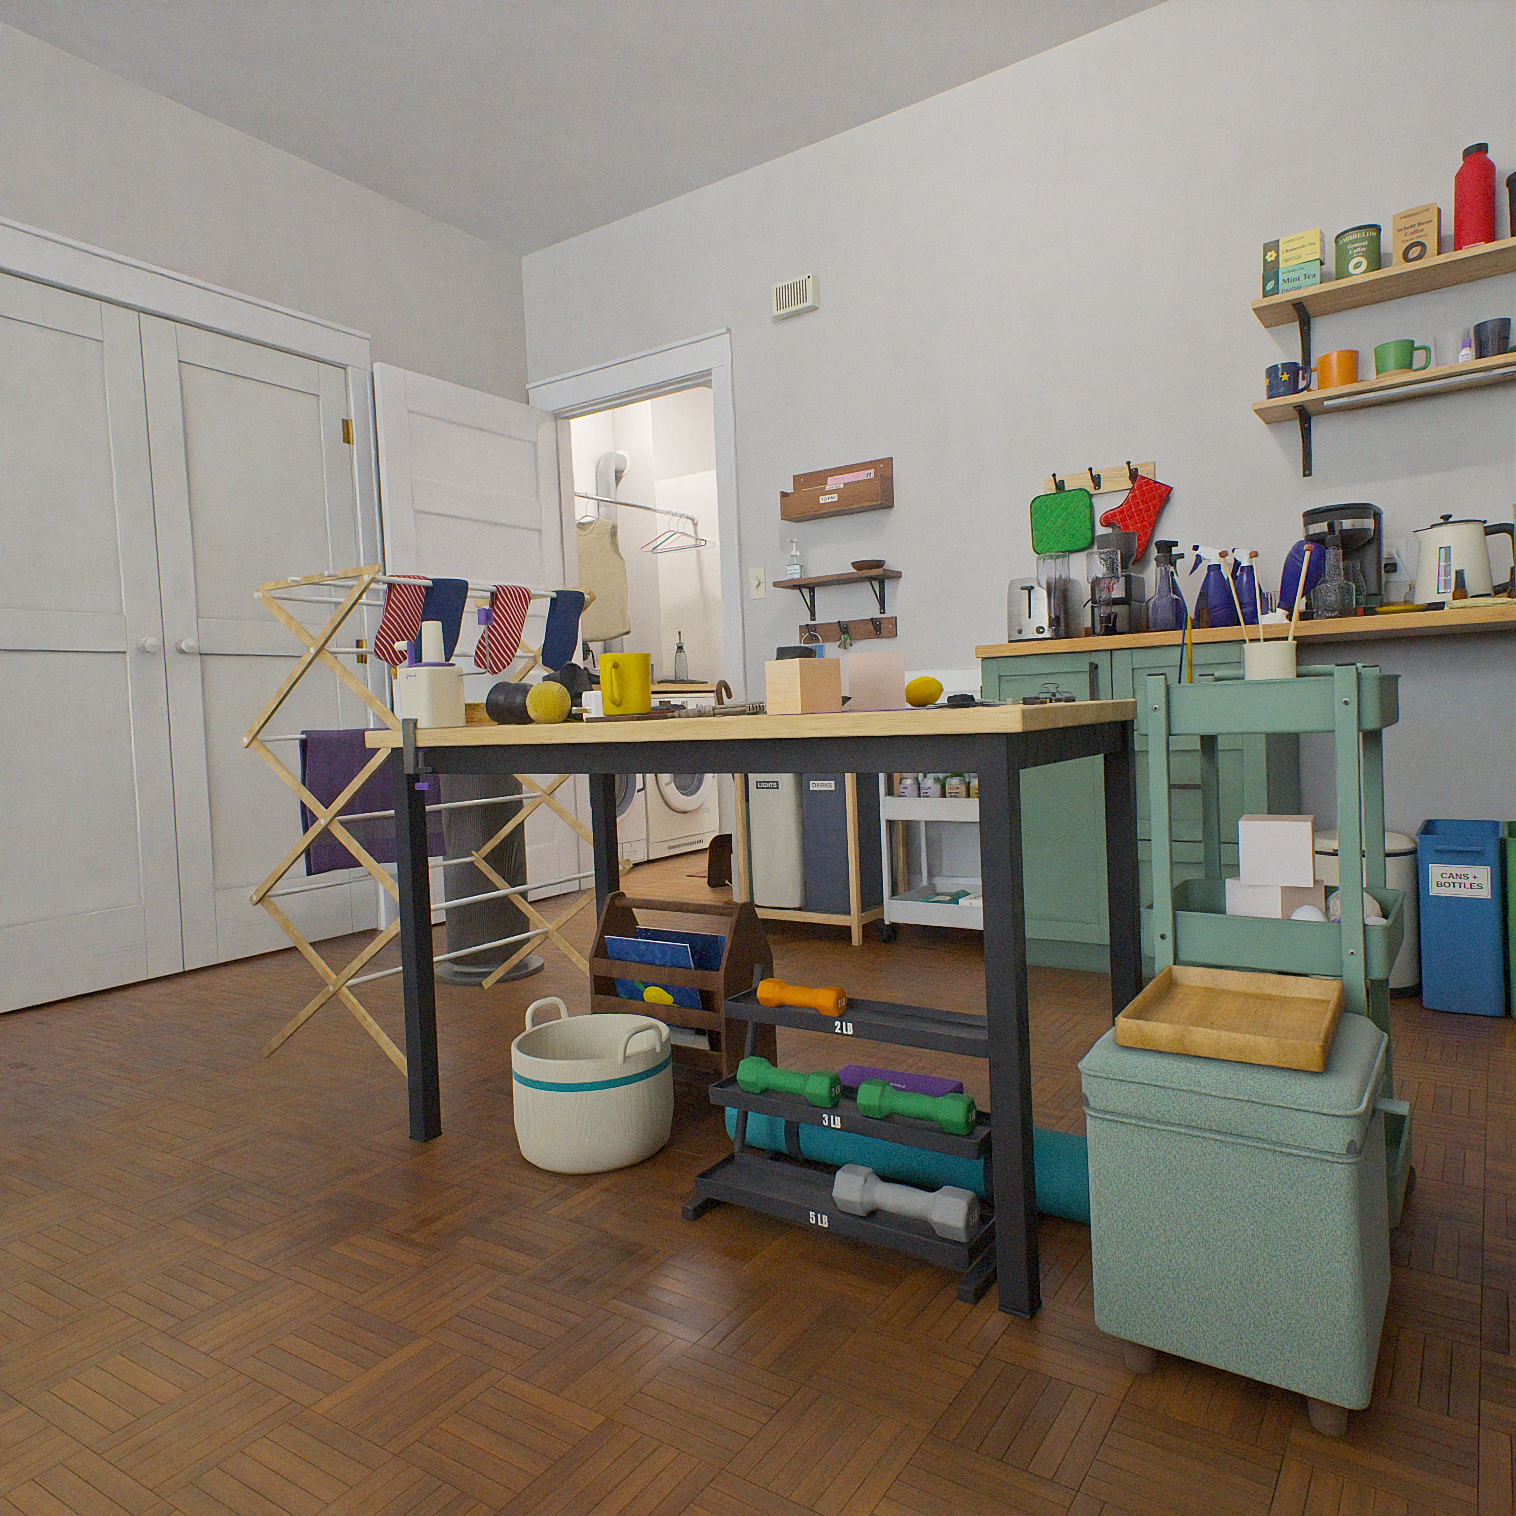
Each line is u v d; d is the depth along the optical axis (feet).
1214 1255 3.723
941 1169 5.312
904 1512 3.351
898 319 11.964
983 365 11.446
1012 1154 4.324
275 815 12.007
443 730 5.961
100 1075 7.997
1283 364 9.400
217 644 11.465
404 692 6.153
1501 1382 3.894
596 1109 5.769
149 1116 7.086
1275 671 5.156
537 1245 5.095
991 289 11.356
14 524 9.999
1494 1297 4.413
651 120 11.823
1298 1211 3.568
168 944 11.015
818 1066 7.407
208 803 11.361
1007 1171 4.340
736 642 13.361
